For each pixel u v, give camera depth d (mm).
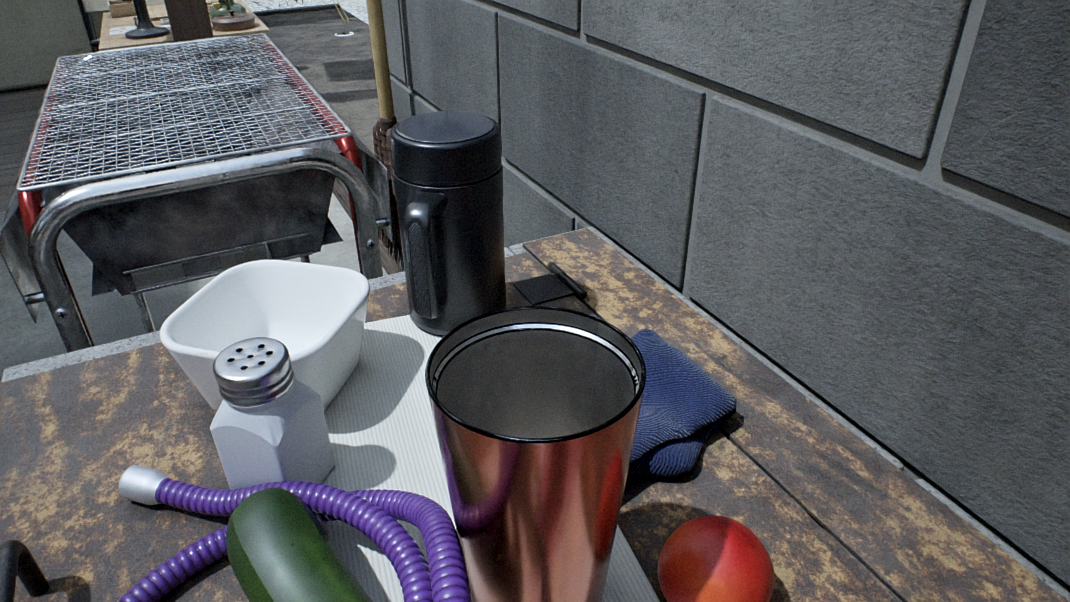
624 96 662
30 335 1634
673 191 631
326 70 2822
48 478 439
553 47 759
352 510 357
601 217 757
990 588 369
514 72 859
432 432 470
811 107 469
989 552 389
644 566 384
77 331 653
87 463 450
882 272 451
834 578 376
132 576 378
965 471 429
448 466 284
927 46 385
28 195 620
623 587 369
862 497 425
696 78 573
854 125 442
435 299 505
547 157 836
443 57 1062
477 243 523
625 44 640
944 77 383
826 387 520
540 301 611
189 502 404
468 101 1015
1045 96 337
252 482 402
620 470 282
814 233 495
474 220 512
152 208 666
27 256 684
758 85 507
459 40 990
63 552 391
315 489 372
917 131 404
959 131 381
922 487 431
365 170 823
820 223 487
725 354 550
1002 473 407
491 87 931
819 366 522
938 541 396
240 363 376
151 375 528
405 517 350
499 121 942
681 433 443
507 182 961
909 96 403
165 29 2447
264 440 378
